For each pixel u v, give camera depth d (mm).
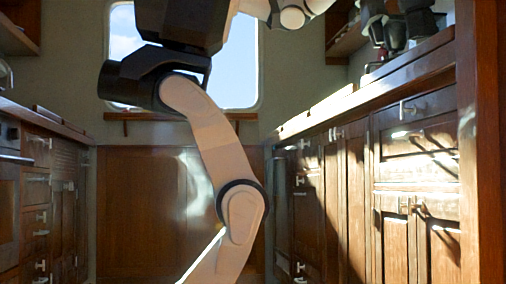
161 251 3628
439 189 1268
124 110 3577
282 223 3359
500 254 979
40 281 2304
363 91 1663
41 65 3614
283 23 1896
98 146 3609
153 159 3652
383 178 1627
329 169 2252
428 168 1325
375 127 1695
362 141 1841
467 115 1018
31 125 2279
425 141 1349
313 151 2521
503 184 988
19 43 3266
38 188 2386
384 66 1490
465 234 1025
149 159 3650
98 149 3614
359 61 3561
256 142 3734
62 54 3632
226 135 1617
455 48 1095
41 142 2435
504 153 991
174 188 3657
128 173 3631
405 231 1472
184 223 3647
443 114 1262
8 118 1983
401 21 2180
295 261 2938
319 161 2407
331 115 2030
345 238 2015
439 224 1282
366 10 1714
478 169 983
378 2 1701
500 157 990
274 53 3778
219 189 1618
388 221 1596
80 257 3350
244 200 1574
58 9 3643
